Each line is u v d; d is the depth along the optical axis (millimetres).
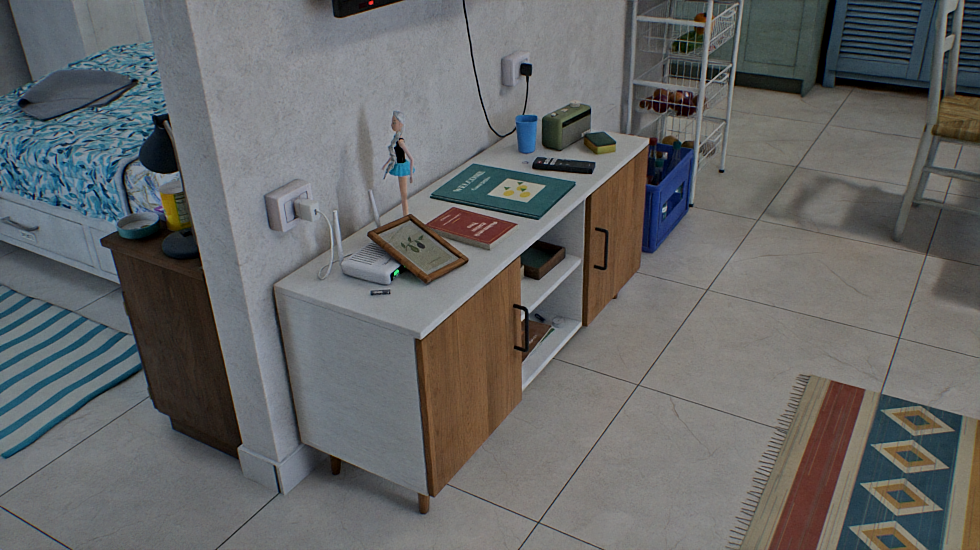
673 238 3203
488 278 1880
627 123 3416
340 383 1898
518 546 1927
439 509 2033
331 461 2125
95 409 2403
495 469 2147
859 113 4329
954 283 2865
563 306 2500
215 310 1903
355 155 2027
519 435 2256
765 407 2328
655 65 3493
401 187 2023
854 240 3149
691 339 2621
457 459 1962
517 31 2550
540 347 2384
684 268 3004
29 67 4250
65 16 3917
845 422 2259
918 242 3122
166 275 1972
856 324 2667
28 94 3123
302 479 2134
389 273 1834
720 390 2399
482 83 2448
